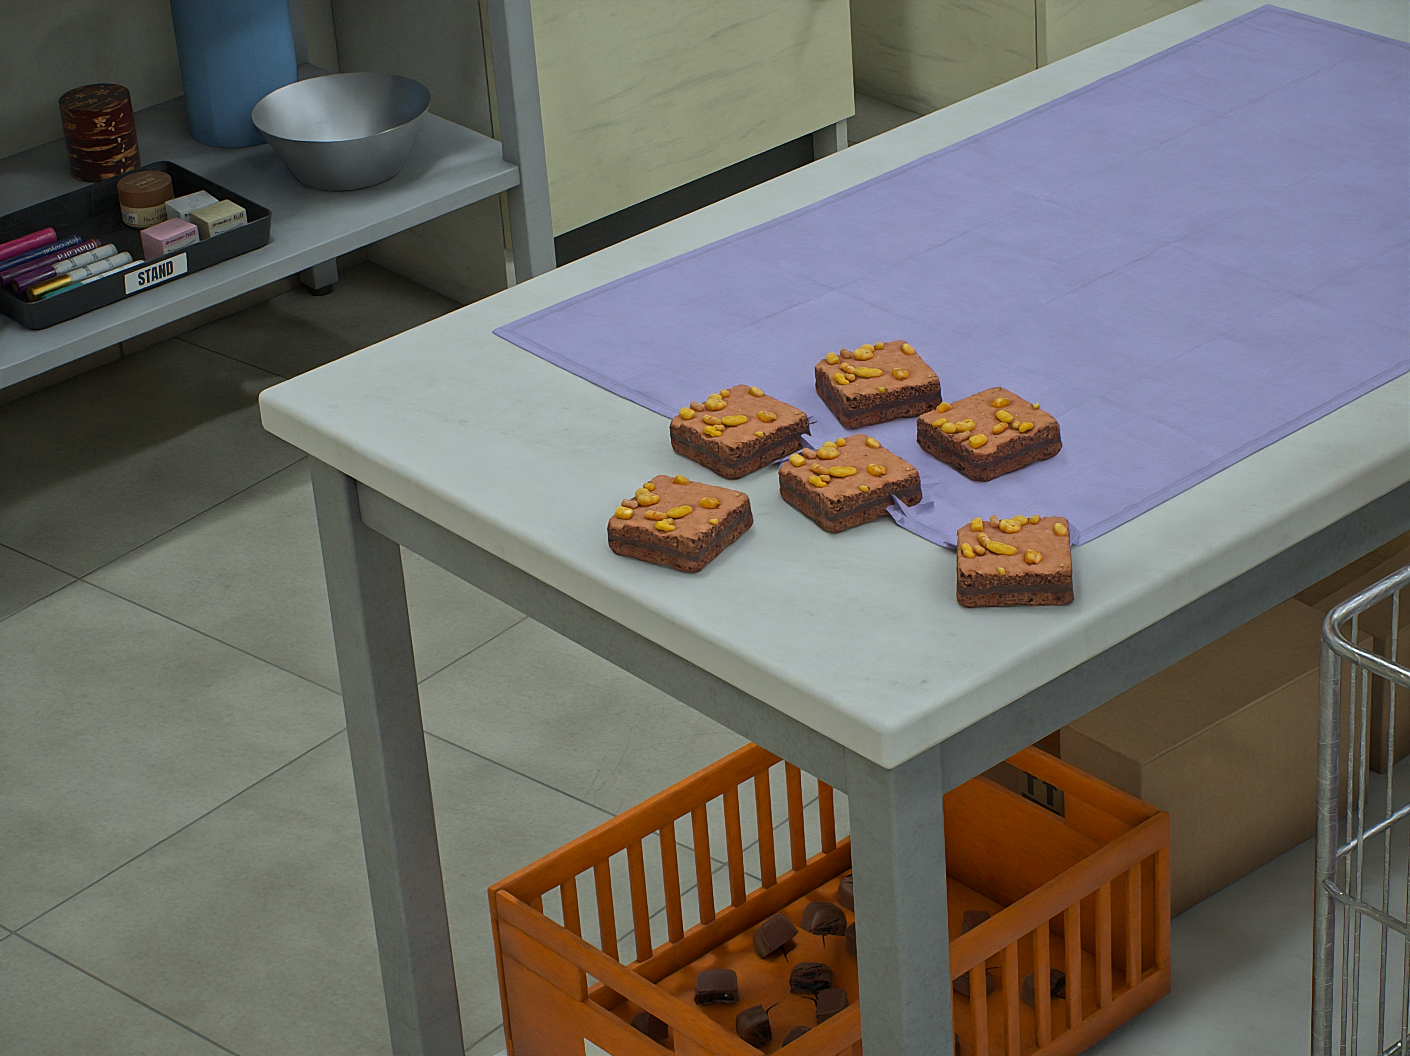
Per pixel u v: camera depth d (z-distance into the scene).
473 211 4.019
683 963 2.611
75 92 3.756
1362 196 2.373
